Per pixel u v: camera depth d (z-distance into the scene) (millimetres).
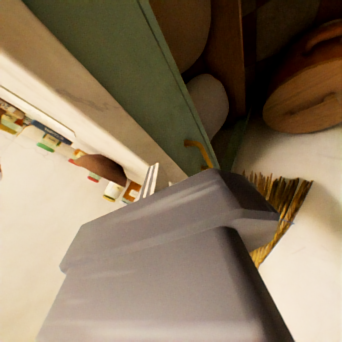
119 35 115
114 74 119
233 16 358
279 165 523
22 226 524
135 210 53
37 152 523
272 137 602
